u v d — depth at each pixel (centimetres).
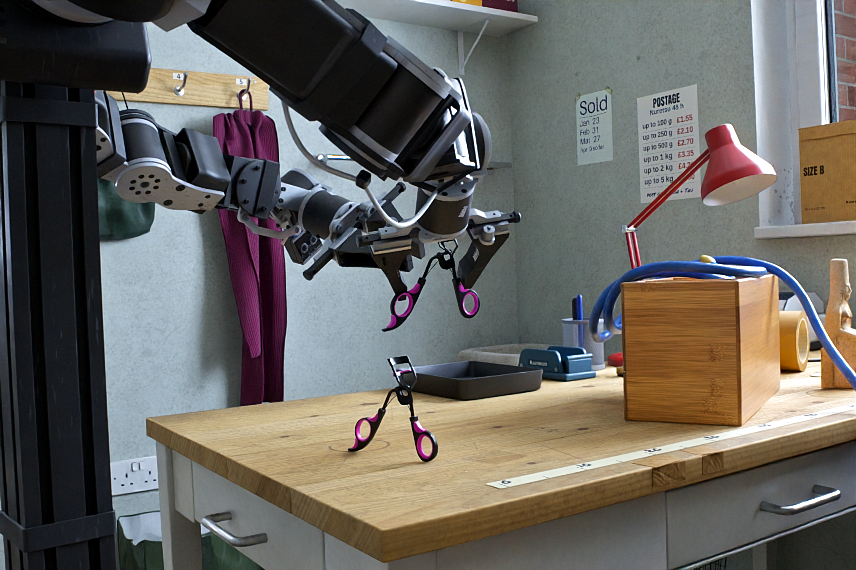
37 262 57.0
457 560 74.5
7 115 54.7
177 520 123.3
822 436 101.9
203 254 228.7
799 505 96.4
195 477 114.0
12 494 57.4
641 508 87.3
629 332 110.3
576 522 82.3
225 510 104.6
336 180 250.6
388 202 101.6
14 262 55.2
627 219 244.6
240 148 228.2
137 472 217.9
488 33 278.9
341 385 251.5
